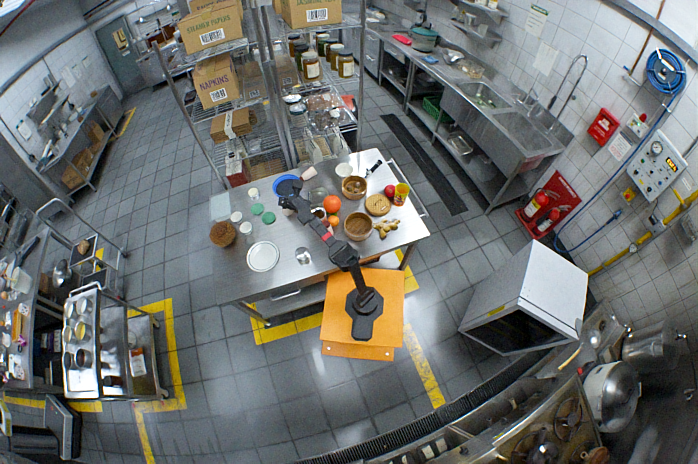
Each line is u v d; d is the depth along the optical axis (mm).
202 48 907
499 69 2158
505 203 2478
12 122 1085
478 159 2546
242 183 1648
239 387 1547
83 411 1121
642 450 409
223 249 1284
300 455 1301
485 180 2380
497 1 1583
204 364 1614
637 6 539
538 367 1441
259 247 1287
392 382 1608
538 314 1033
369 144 2914
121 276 1953
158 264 2053
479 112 1947
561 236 2100
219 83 1071
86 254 1538
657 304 1047
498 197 2127
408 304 1926
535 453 629
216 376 1574
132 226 2283
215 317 1828
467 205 2452
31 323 856
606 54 1016
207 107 1144
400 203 1413
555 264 1177
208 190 2544
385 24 3467
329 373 1643
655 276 1078
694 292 683
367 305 1217
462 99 2086
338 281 1368
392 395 1556
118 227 2273
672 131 734
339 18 993
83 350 845
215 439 1300
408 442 1363
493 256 2143
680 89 536
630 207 1268
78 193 2608
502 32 1873
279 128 1343
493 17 1768
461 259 2132
